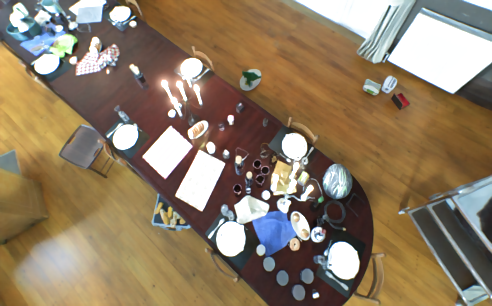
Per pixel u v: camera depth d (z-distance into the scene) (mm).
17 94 3580
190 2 4338
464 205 2071
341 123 3315
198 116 2485
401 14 3116
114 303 2519
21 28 2858
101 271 2639
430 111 3364
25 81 3673
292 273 1911
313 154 2306
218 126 2446
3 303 2554
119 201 2938
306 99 3479
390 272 2590
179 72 2726
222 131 2422
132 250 2716
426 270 2596
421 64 3363
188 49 3897
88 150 2772
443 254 2496
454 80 3242
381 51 3563
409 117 3333
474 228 2000
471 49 2908
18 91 3601
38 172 3103
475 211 2052
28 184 2840
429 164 3061
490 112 3335
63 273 2641
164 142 2384
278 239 2012
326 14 4077
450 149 3136
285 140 2343
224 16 4184
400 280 2560
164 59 2809
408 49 3337
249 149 2340
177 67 2755
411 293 2514
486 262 2185
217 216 2095
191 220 2085
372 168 3053
